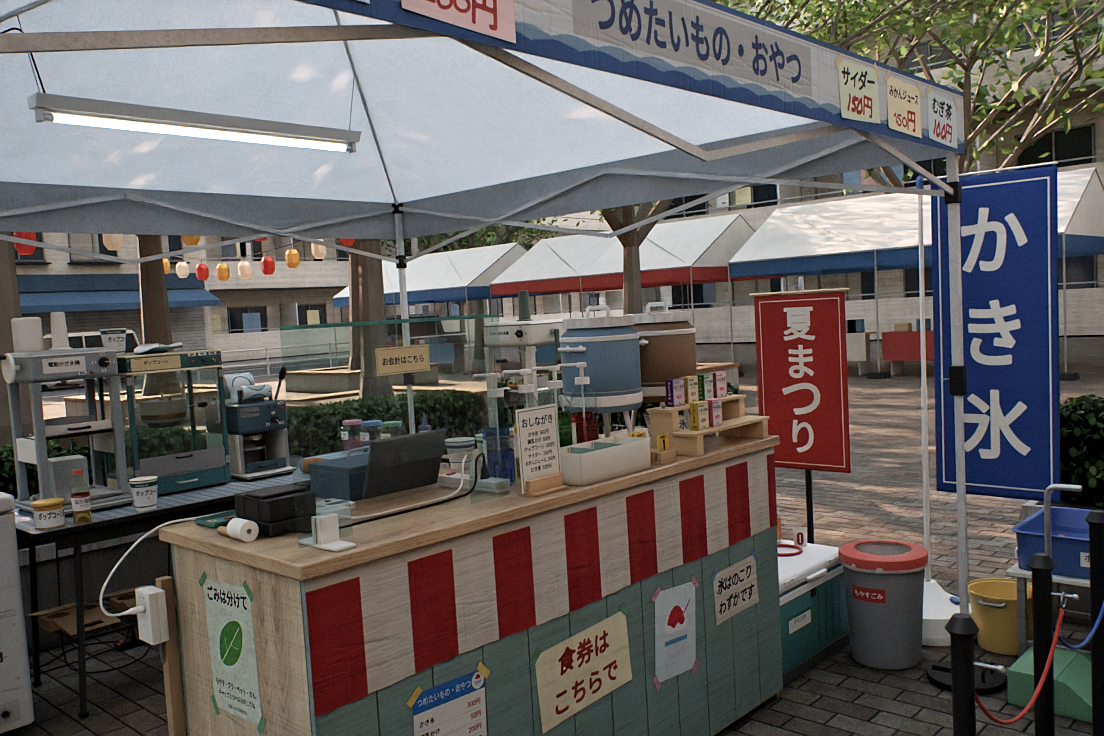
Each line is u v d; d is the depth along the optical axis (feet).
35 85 10.748
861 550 11.697
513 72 11.648
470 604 6.936
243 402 13.391
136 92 11.429
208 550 6.675
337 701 6.095
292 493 6.860
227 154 13.387
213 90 11.895
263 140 11.801
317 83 12.738
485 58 11.509
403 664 6.492
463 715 6.900
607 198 13.598
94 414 12.360
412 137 14.222
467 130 13.496
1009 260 11.122
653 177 13.005
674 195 12.792
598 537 8.016
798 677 10.917
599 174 13.556
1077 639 11.585
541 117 12.536
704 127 11.964
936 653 11.398
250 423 13.168
